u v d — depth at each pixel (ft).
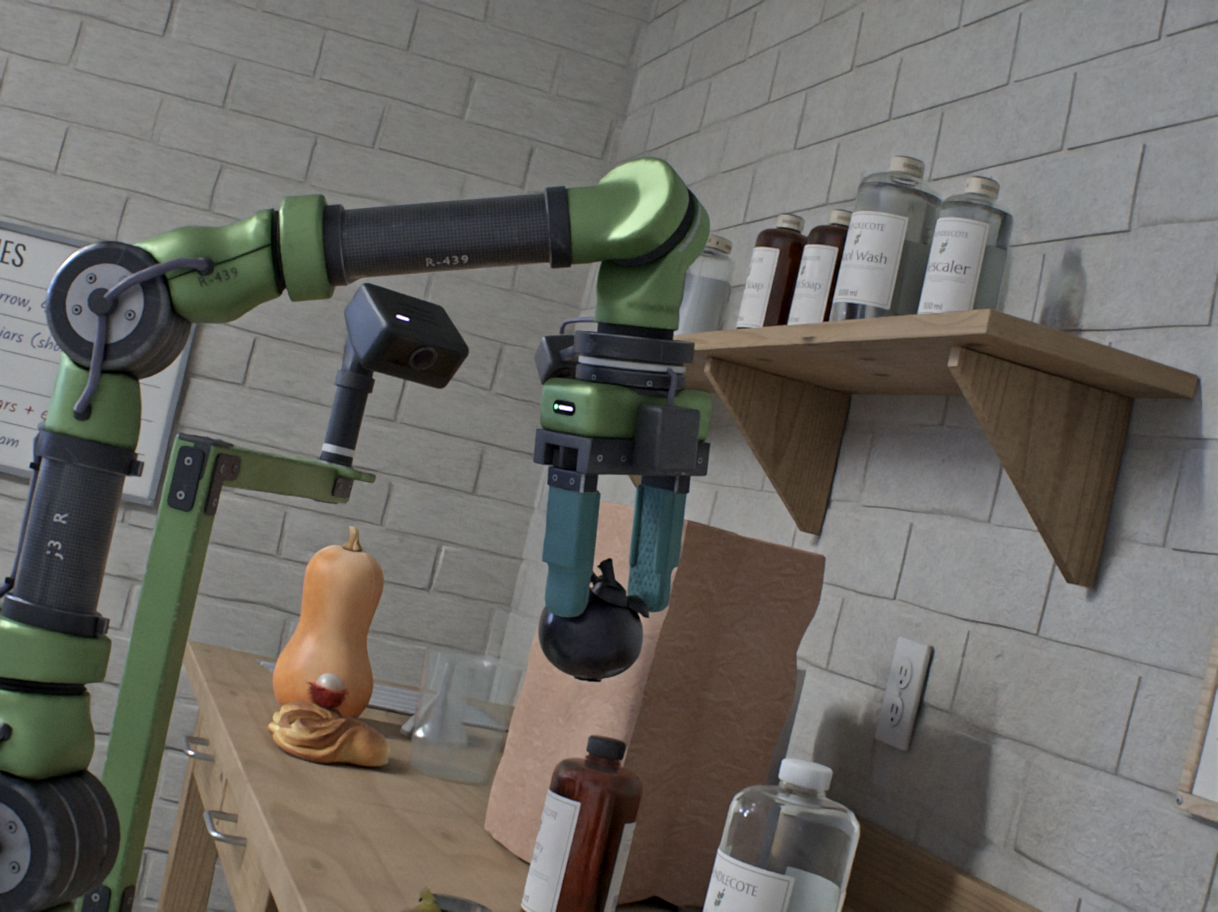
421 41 10.561
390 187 10.541
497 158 10.736
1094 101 5.509
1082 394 4.872
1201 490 4.533
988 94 6.281
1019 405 4.810
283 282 3.141
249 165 10.278
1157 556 4.681
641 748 4.926
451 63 10.626
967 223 5.252
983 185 5.317
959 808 5.341
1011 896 4.887
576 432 3.101
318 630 7.046
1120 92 5.364
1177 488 4.662
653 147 10.213
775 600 5.122
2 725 2.984
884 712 5.899
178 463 3.778
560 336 3.444
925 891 5.279
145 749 3.755
